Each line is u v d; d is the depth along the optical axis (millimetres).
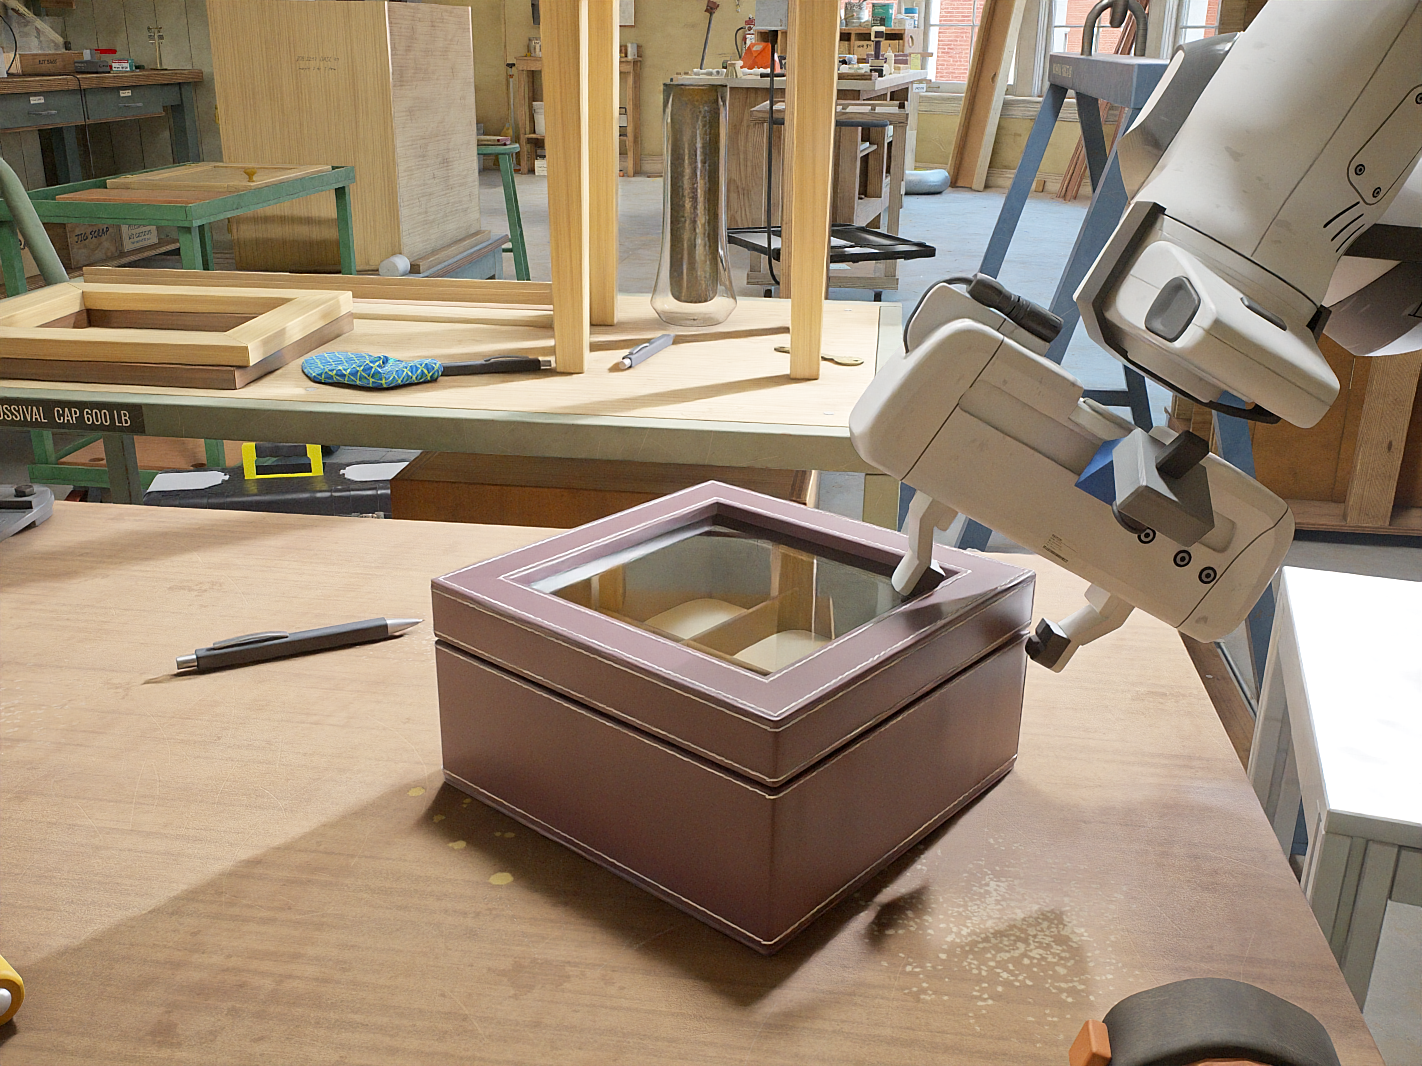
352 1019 488
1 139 5541
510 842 596
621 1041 479
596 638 549
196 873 571
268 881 566
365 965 516
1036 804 630
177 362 1141
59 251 5102
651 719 530
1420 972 1655
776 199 6036
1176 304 515
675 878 546
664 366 1238
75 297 1341
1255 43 532
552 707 570
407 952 524
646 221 8098
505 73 10668
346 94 3640
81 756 661
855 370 1232
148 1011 491
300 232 3791
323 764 657
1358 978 780
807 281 1164
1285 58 517
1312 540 3078
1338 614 1007
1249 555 594
